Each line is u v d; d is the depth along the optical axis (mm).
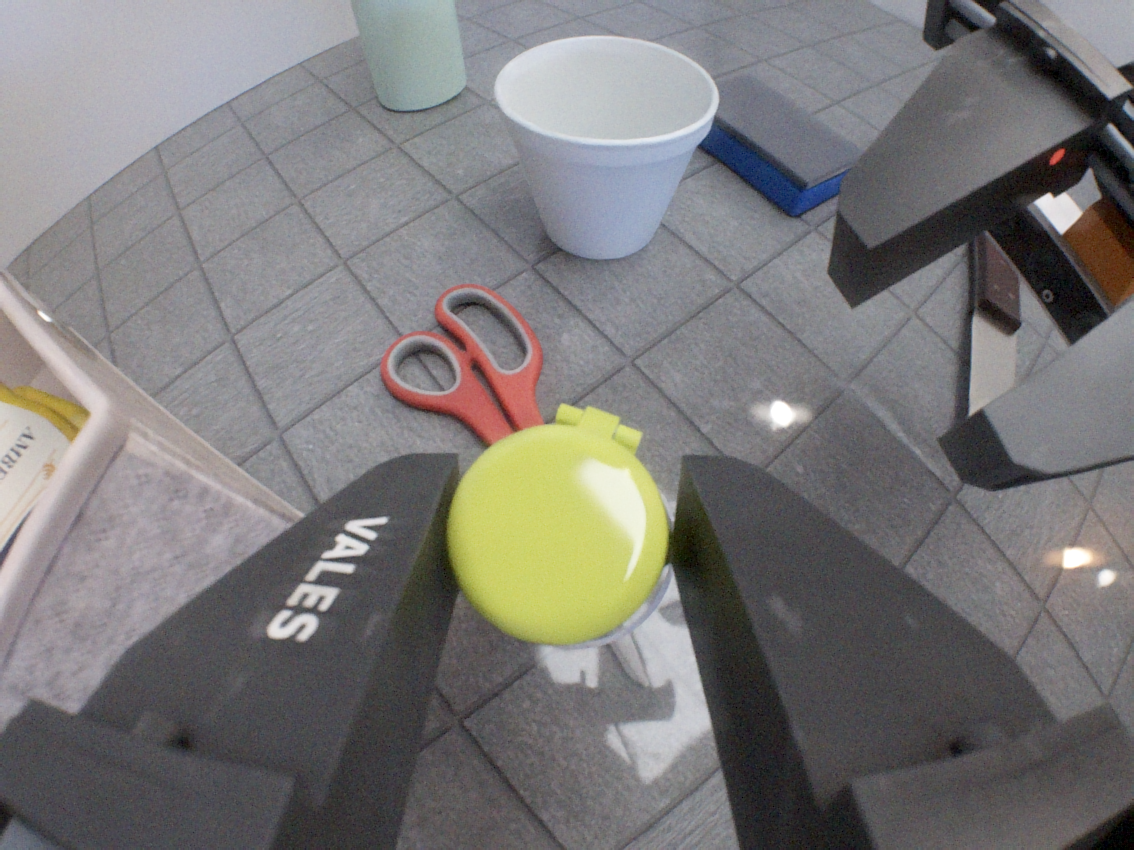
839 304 274
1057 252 113
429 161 334
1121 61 265
